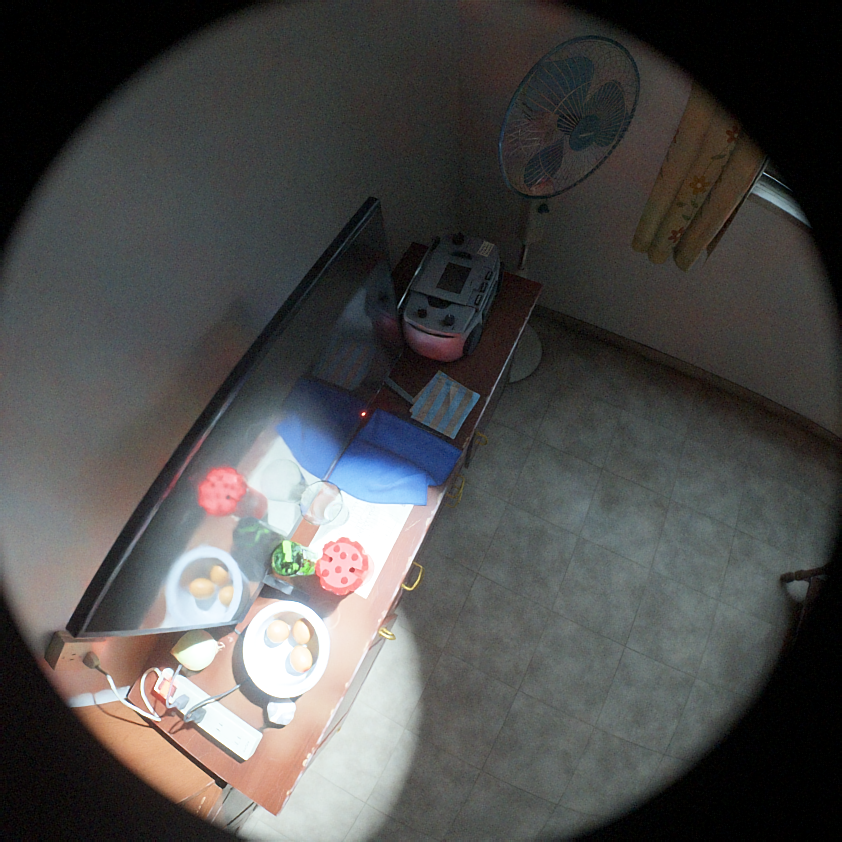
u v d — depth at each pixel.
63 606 0.593
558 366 1.785
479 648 1.367
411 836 1.127
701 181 0.847
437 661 1.361
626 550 1.451
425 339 0.951
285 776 0.693
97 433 0.562
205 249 0.615
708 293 1.329
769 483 1.487
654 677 1.266
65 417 0.503
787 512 1.430
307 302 0.546
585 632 1.354
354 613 0.813
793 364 1.347
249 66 0.519
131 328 0.551
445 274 0.979
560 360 1.796
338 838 1.134
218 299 0.686
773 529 1.413
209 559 0.573
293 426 0.649
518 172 1.320
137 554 0.429
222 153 0.560
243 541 0.647
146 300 0.555
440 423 0.960
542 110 0.793
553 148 0.823
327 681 0.763
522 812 1.133
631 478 1.557
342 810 1.179
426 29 0.852
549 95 0.755
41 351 0.437
